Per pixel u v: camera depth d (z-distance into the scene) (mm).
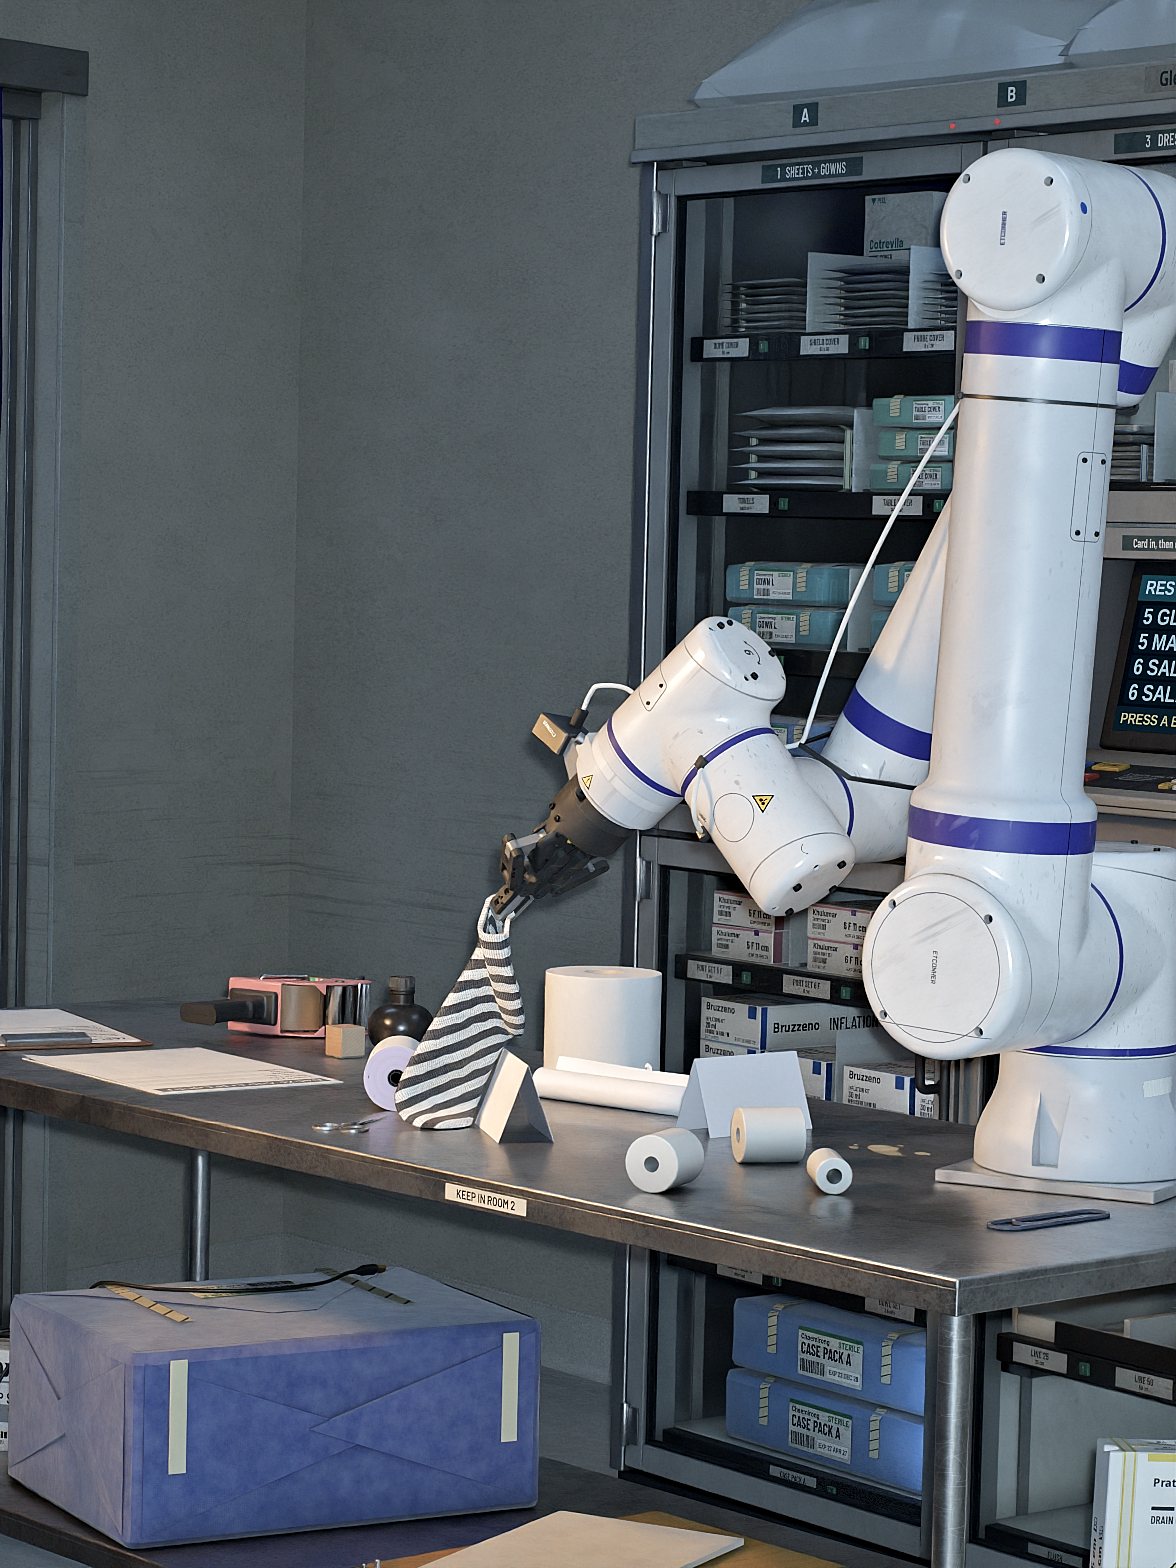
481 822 7119
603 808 3633
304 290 7524
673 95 6661
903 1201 3445
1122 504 4844
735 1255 3275
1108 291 3341
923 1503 5154
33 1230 7142
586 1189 3468
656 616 5546
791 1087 3860
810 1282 3210
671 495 5525
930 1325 5137
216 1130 3813
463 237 7128
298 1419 4018
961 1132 3861
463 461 7141
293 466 7544
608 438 6815
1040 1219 3370
